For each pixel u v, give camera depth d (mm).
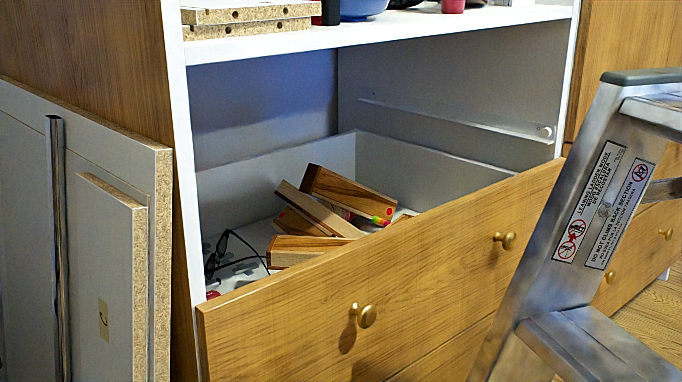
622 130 583
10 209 933
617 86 571
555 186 612
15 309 983
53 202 738
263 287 668
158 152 567
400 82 1325
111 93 653
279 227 1185
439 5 1027
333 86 1491
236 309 649
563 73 1046
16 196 901
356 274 771
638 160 602
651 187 662
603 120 576
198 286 632
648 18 1169
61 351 792
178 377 709
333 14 712
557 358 566
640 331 1529
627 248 1420
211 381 652
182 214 597
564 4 1016
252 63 1314
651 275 1597
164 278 608
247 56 602
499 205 969
